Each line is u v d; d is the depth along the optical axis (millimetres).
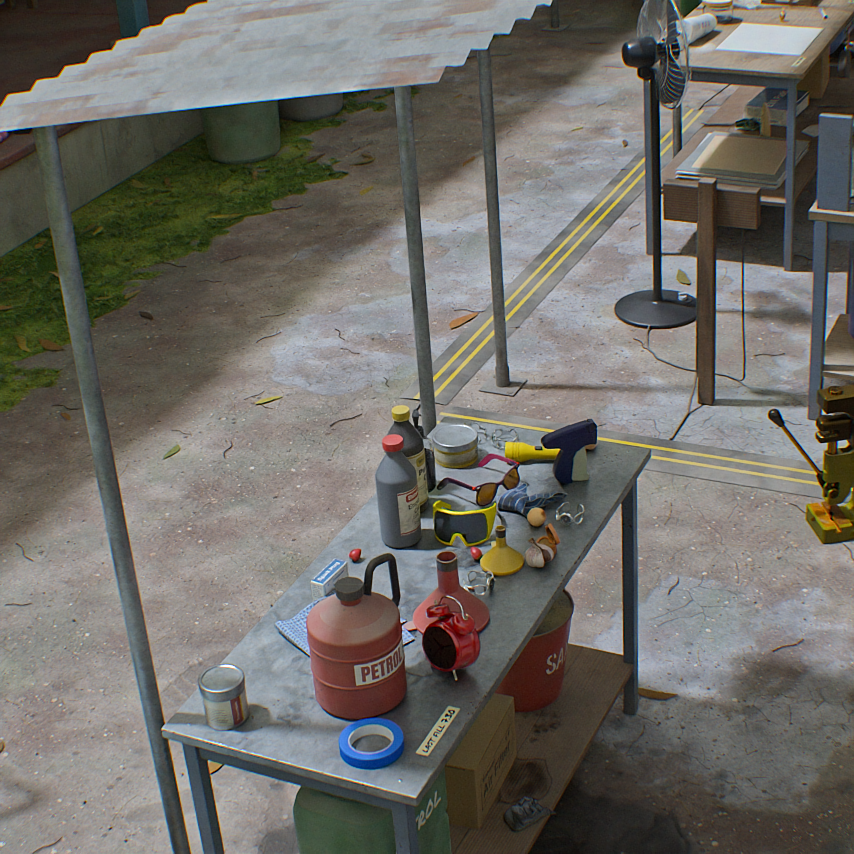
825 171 4894
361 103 8648
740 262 6446
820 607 4382
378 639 2866
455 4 2374
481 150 7835
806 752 3870
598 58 9071
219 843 3097
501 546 3315
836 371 5181
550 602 3226
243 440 5462
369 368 5862
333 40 2380
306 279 6614
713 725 3989
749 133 6941
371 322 6203
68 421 5682
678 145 7118
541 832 3708
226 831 3789
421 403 3889
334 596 2959
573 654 4024
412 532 3414
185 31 2693
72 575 4810
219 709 2916
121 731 4146
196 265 6840
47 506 5176
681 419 5338
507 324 6083
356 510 5016
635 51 5570
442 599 3142
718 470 5044
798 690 4079
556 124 8101
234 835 3775
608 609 4459
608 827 3703
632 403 5482
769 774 3813
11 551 4953
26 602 4701
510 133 8028
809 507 4732
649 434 5289
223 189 7634
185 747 2975
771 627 4323
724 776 3821
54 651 4476
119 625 4566
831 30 6415
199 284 6658
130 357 6099
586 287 6338
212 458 5370
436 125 8223
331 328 6184
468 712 2935
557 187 7321
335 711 2939
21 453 5502
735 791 3772
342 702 2920
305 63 2249
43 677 4373
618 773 3864
